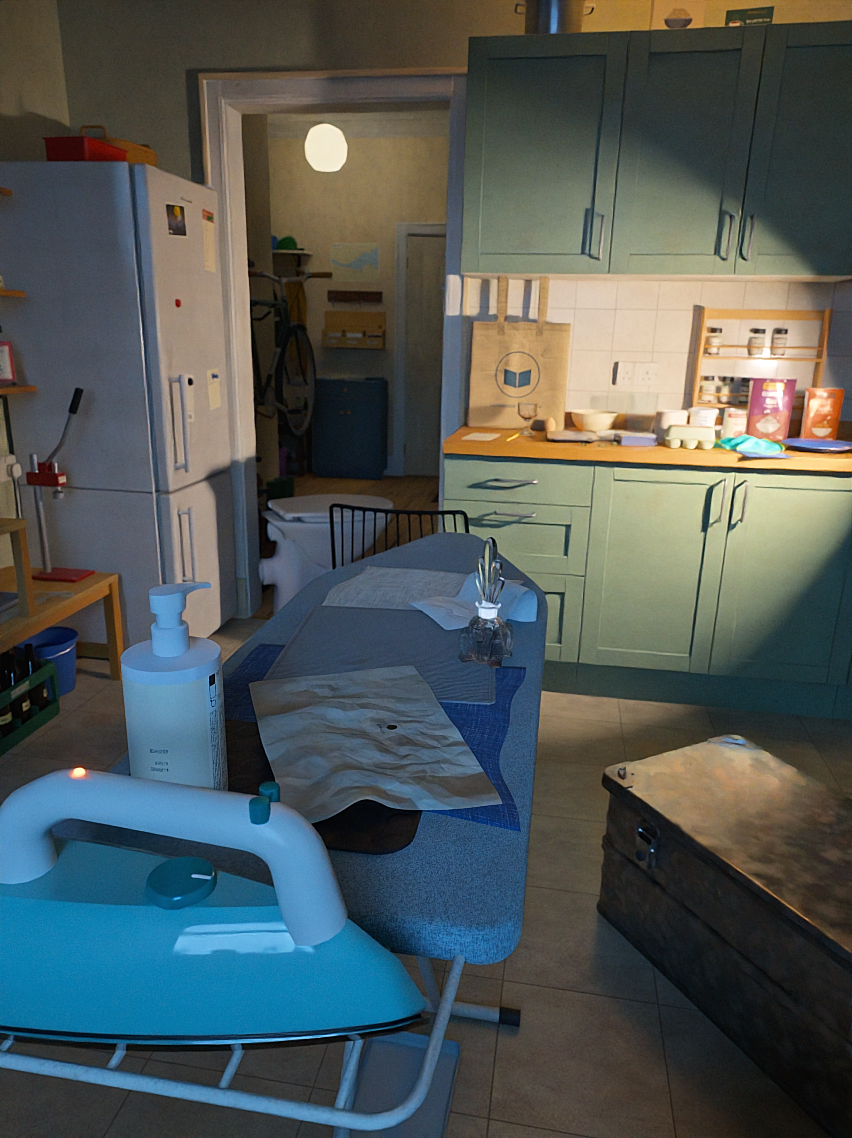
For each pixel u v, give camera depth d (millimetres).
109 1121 1355
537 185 2695
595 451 2608
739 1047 1516
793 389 2832
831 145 2526
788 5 2704
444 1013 501
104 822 476
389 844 626
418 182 6608
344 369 7143
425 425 7176
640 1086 1436
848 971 1275
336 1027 478
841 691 2803
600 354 3102
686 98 2555
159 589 630
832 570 2633
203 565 3223
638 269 2708
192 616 3157
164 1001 466
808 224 2595
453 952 548
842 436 3030
